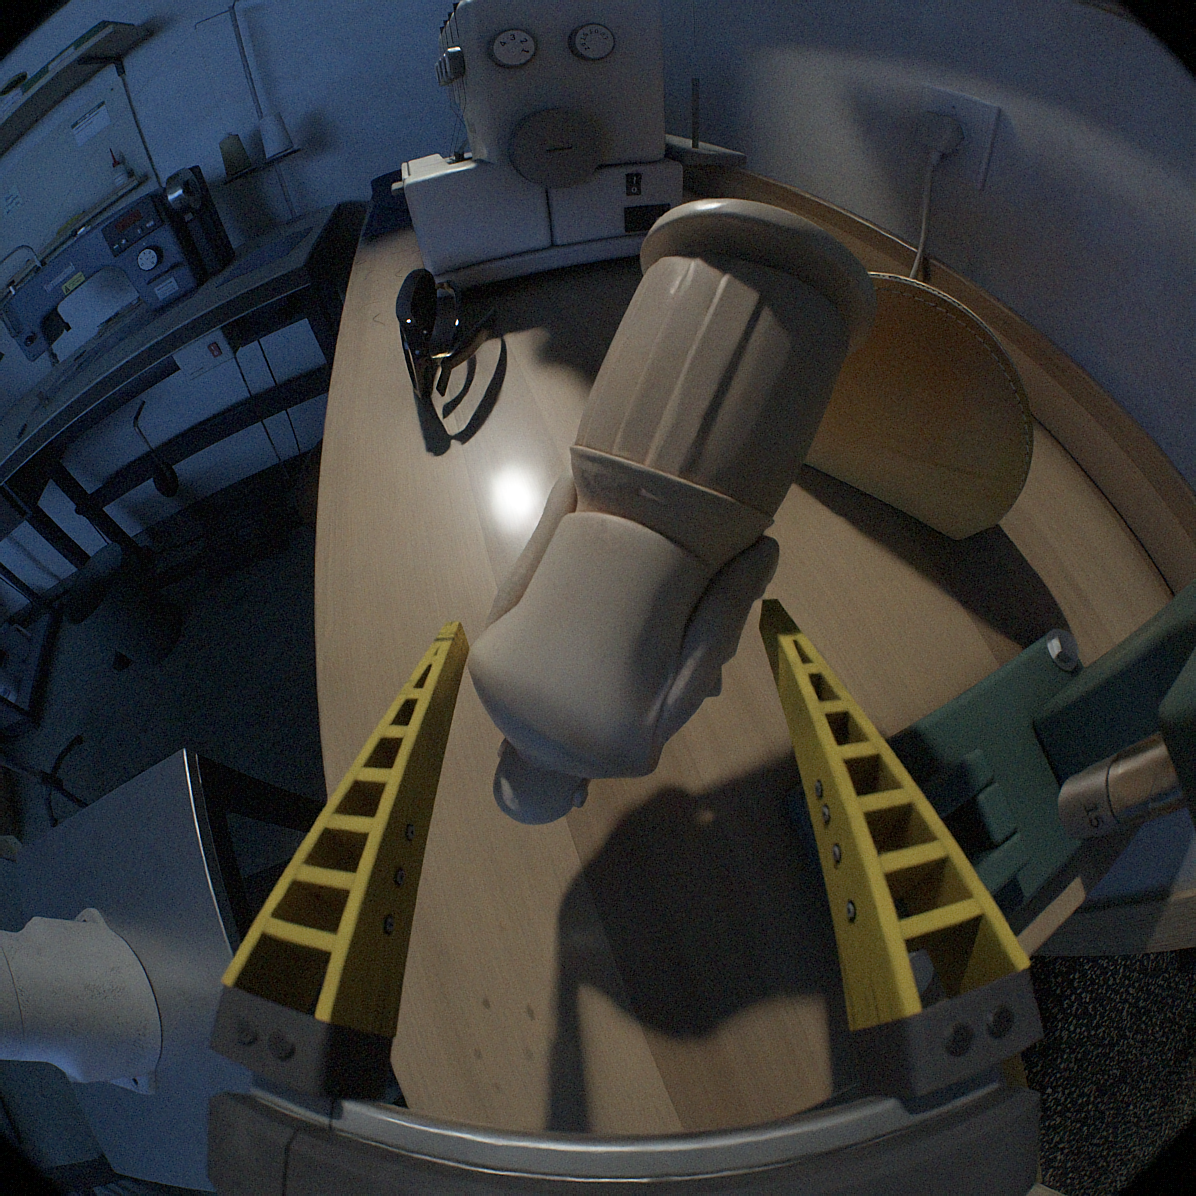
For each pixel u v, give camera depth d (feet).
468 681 0.632
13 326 1.343
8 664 3.484
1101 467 0.717
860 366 0.617
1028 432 0.512
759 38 0.996
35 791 2.776
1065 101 0.323
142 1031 0.579
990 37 0.348
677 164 1.051
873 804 0.217
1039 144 0.479
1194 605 0.204
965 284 0.899
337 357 1.152
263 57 1.462
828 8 0.666
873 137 0.933
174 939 0.797
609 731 0.334
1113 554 0.651
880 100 0.809
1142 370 0.549
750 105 1.300
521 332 1.101
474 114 0.863
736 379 0.318
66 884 0.821
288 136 1.855
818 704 0.281
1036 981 1.717
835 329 0.323
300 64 1.651
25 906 0.731
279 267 1.781
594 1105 0.348
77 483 3.120
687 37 1.290
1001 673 0.524
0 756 1.977
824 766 0.251
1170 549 0.570
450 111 2.422
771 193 1.429
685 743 0.570
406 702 0.327
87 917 0.754
